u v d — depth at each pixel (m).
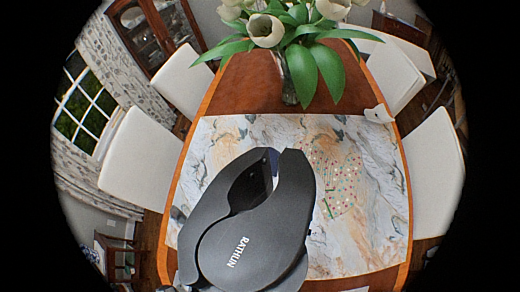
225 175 0.104
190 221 0.073
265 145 0.583
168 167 0.754
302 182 0.089
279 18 0.278
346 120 0.569
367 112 0.561
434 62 1.058
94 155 0.854
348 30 0.282
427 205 0.269
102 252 0.495
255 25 0.228
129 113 0.575
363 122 0.547
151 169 0.655
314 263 0.339
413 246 0.604
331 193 0.440
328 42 0.938
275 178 0.510
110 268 0.475
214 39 2.219
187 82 0.904
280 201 0.079
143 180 0.600
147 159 0.641
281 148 0.564
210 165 0.583
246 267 0.050
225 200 0.085
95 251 0.466
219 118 0.703
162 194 0.686
